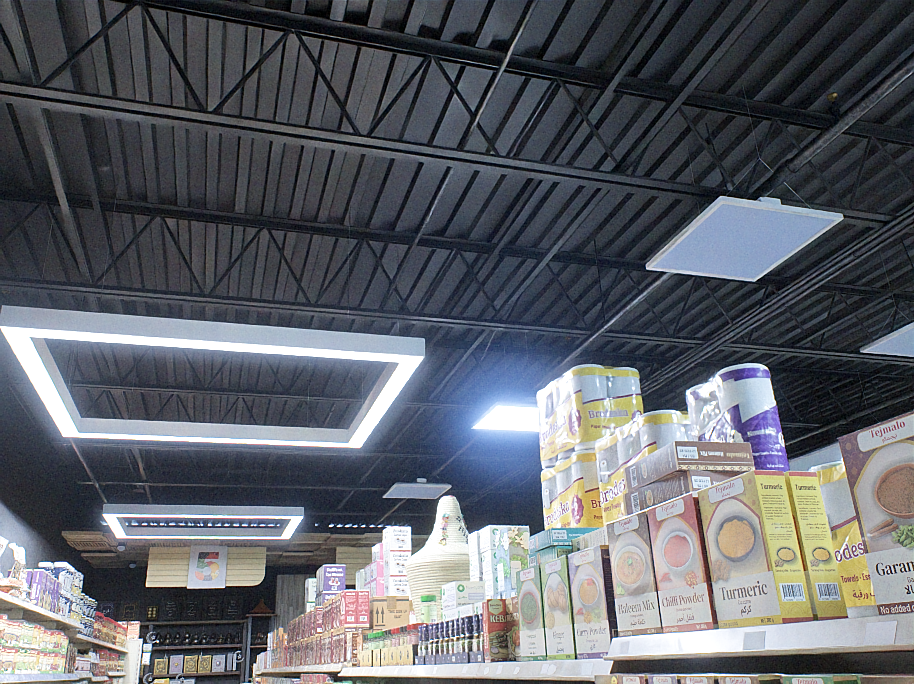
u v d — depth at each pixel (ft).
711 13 10.420
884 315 20.222
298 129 9.371
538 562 5.386
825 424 22.304
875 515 2.541
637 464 4.189
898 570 2.442
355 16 10.227
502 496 31.902
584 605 4.463
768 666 4.275
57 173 10.222
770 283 17.587
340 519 44.305
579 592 4.535
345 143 9.693
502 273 17.185
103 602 41.307
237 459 31.349
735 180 13.919
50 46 10.503
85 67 10.889
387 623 12.395
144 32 10.233
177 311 18.339
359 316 14.448
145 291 13.342
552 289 17.745
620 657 3.867
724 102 11.883
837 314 19.851
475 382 23.835
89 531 31.865
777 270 17.574
